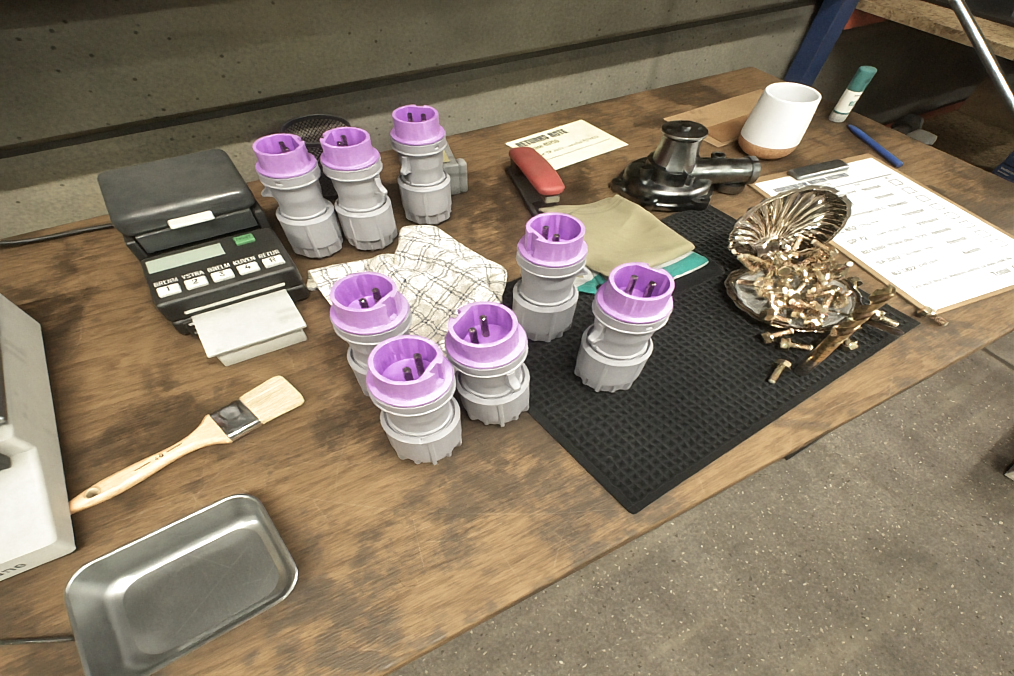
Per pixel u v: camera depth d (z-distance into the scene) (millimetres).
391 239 641
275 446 473
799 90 761
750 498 1337
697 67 986
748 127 780
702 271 615
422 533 426
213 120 678
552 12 764
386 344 357
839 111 874
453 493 448
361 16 651
